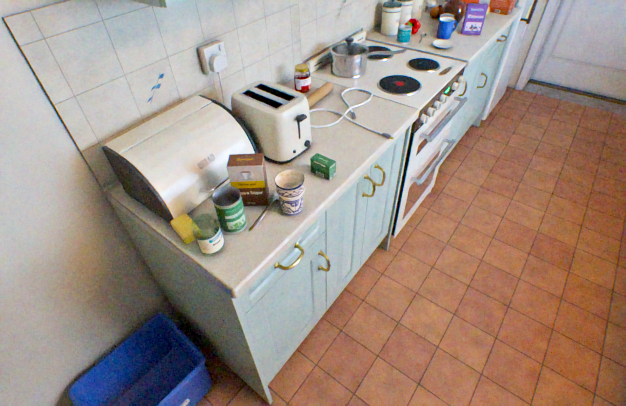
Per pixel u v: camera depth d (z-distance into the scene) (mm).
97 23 909
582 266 1870
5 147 865
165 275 1267
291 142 1127
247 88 1180
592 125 2829
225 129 1089
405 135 1481
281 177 971
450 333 1642
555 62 3243
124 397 1499
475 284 1824
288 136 1105
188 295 1205
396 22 1948
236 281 847
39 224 1005
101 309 1305
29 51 820
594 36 2971
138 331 1438
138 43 1015
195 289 1077
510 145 2681
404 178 1673
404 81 1566
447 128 1918
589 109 3007
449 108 1777
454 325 1669
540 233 2047
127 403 1481
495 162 2540
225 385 1521
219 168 1063
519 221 2122
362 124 1325
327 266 1253
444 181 2416
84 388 1331
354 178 1131
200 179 1019
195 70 1206
